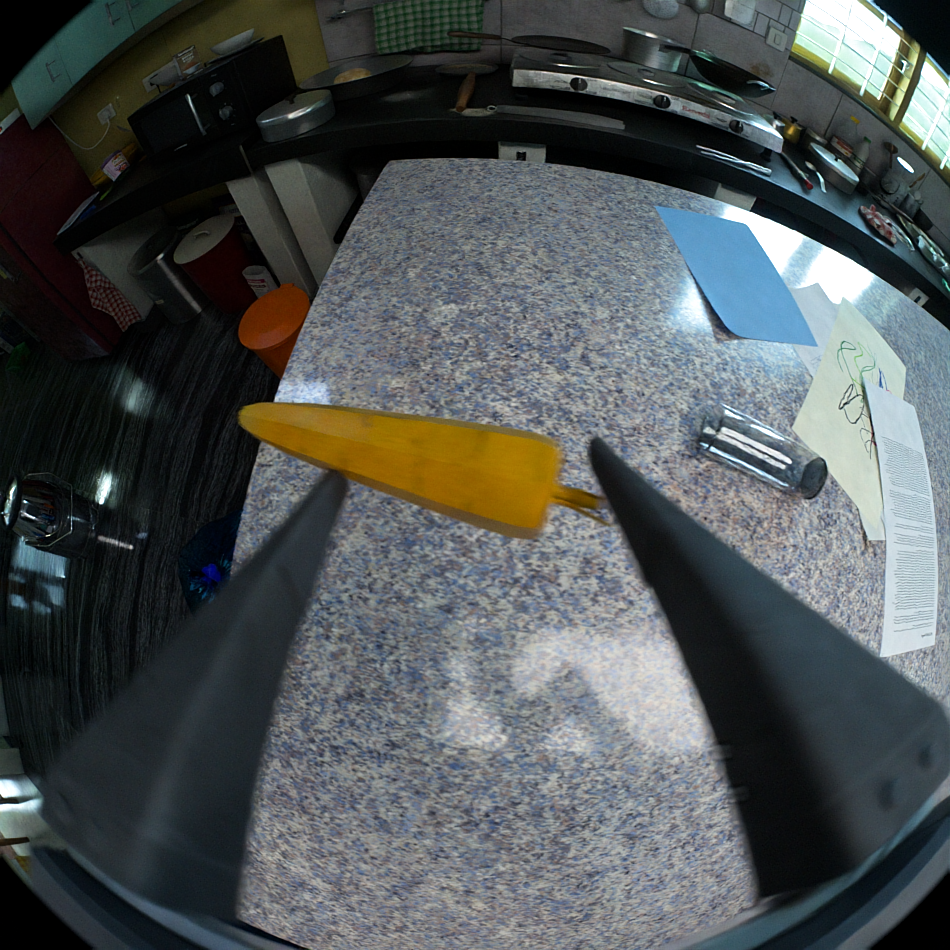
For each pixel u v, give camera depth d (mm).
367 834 284
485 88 705
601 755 312
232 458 1275
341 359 453
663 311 470
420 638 354
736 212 564
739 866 237
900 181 533
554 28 648
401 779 308
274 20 530
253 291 1480
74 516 1056
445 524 388
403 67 681
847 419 417
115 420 1360
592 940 217
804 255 535
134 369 1449
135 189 706
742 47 494
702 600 62
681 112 588
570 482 399
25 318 981
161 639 1062
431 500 117
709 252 514
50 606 1064
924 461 394
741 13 357
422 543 383
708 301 478
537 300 474
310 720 326
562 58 616
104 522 1202
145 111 503
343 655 349
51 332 1159
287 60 673
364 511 394
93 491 1249
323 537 107
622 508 102
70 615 1061
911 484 381
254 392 1358
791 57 424
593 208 543
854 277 530
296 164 744
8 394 1549
